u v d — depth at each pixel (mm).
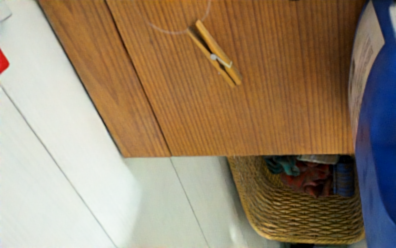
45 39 356
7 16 291
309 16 290
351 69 288
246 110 369
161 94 383
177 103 386
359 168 237
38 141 339
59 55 374
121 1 321
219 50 324
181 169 662
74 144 389
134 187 502
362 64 240
